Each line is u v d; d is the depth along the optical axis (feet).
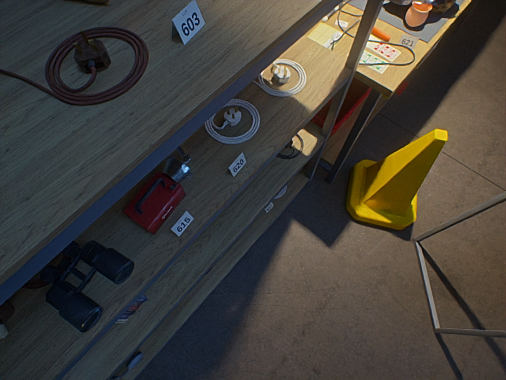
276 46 1.651
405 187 4.914
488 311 5.053
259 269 5.458
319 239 5.663
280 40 1.638
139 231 2.522
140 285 2.336
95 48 1.456
